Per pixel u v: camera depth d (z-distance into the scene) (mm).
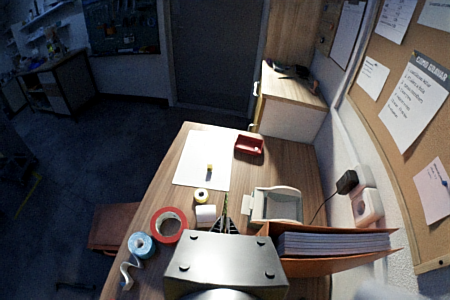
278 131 881
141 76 2031
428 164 181
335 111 636
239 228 513
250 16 1409
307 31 879
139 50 1654
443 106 147
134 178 1461
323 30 762
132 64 1923
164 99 2209
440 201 137
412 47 209
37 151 1569
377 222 302
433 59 156
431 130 179
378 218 297
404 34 225
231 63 1811
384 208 297
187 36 1677
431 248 126
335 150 622
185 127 837
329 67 743
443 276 87
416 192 201
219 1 1356
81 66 1844
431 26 137
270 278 80
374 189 338
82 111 2187
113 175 1461
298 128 837
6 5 1116
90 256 931
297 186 627
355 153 467
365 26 391
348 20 498
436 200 146
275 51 1032
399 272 179
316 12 777
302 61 1027
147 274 393
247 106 2161
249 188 618
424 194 177
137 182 1434
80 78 1892
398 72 273
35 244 843
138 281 374
